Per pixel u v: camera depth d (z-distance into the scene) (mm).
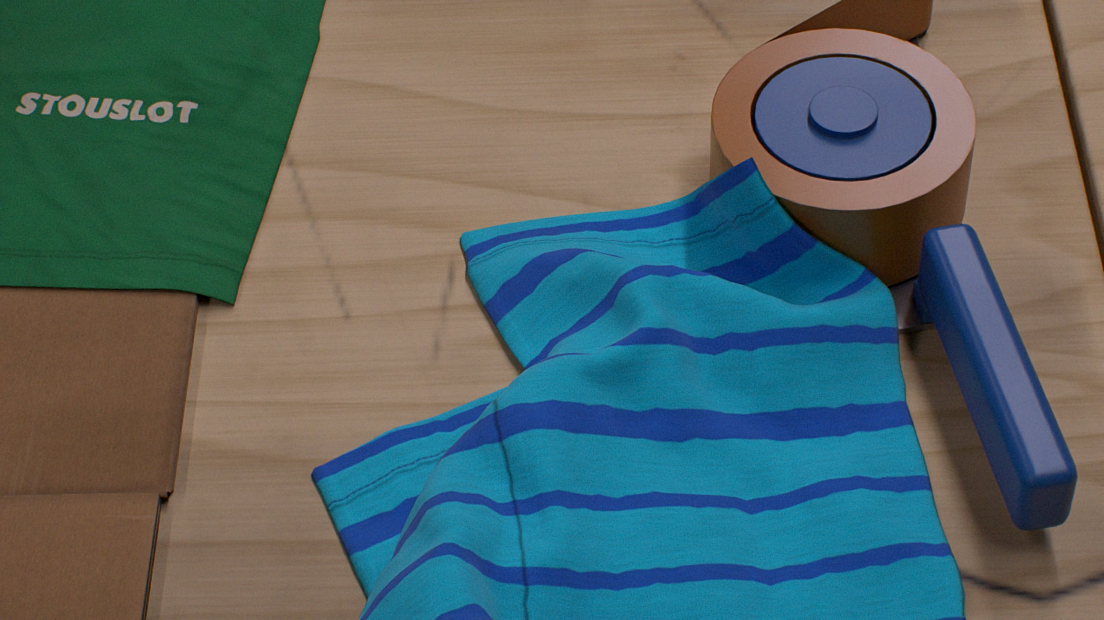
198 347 928
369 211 977
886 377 894
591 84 1025
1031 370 846
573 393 861
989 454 850
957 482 868
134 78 1024
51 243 958
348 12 1064
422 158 997
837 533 844
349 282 949
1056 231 954
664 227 955
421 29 1054
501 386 909
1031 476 813
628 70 1030
